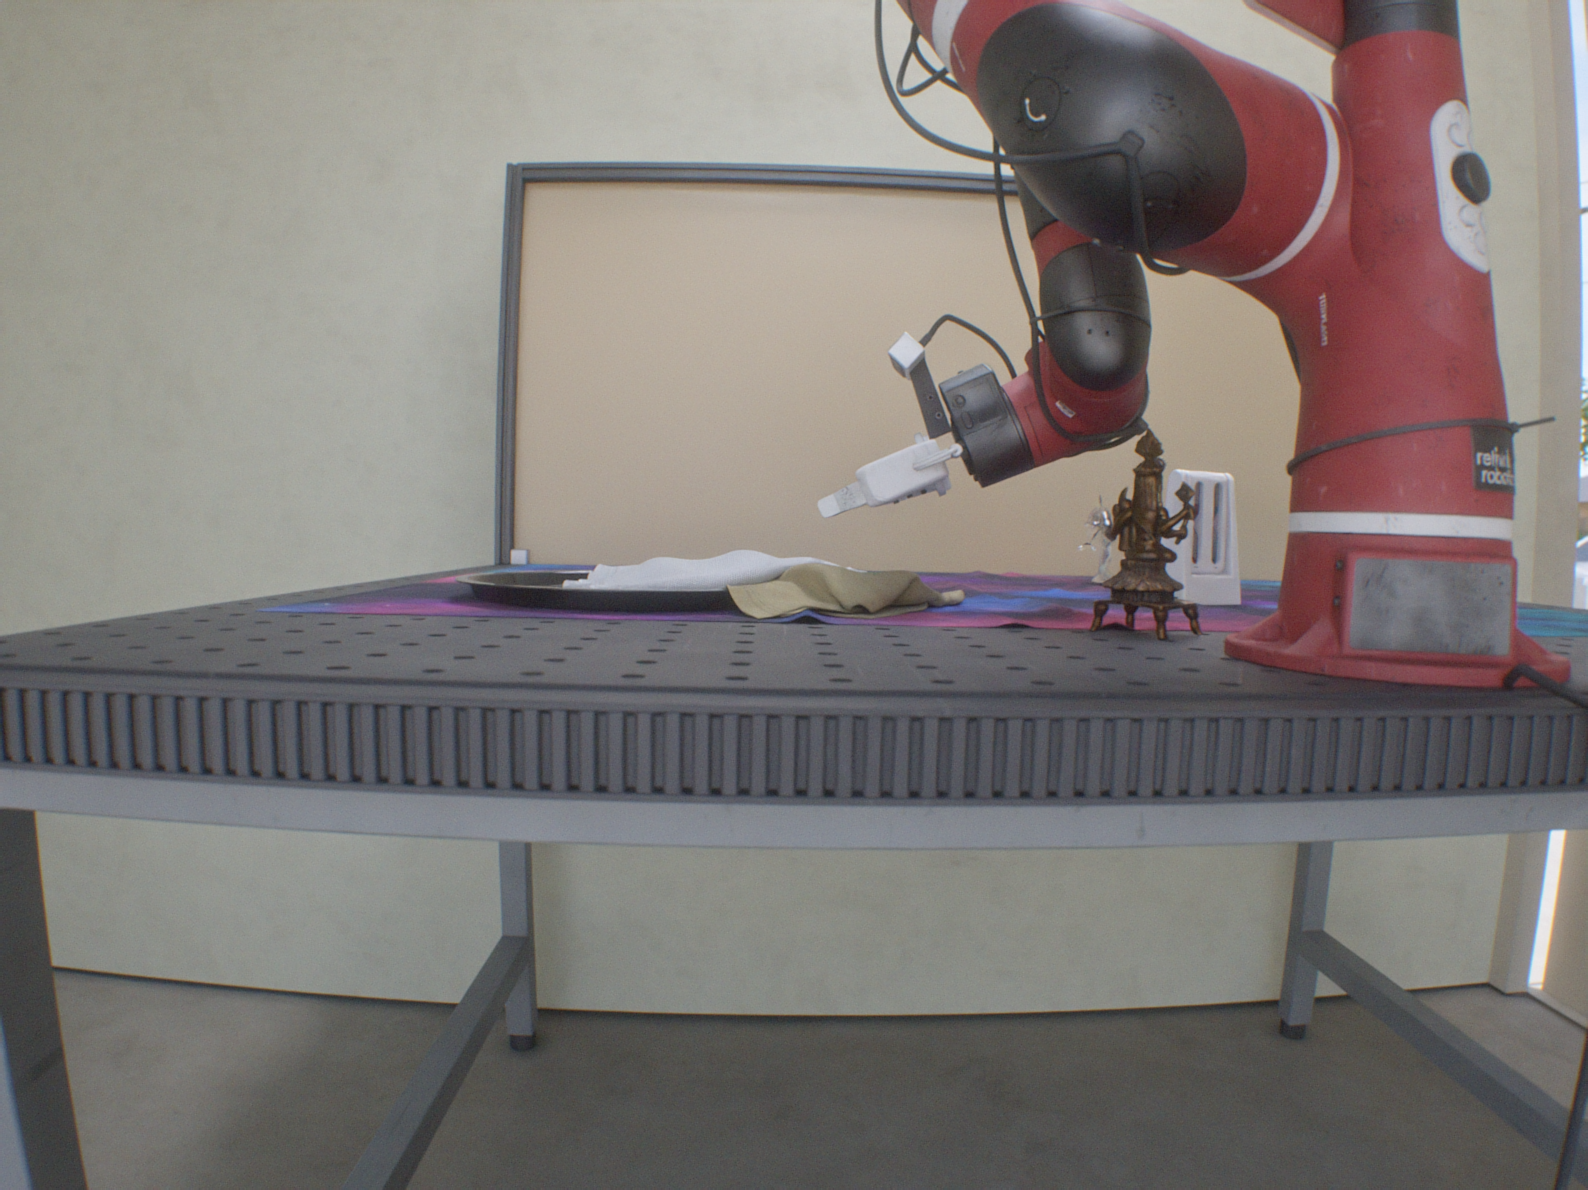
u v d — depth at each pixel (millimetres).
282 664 466
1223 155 493
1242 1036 1808
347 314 1766
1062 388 782
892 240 1705
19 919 476
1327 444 543
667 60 1753
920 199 1701
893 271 1709
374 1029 1761
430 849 1846
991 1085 1660
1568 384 1799
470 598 905
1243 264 578
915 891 1885
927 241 1707
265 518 1788
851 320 1713
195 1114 1420
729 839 459
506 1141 1445
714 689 442
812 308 1709
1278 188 525
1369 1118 1499
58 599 1783
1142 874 1900
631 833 457
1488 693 456
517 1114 1523
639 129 1761
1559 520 1819
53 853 1820
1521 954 1887
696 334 1706
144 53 1708
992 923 1896
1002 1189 1365
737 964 1884
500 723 411
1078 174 506
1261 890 1913
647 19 1745
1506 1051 1678
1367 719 424
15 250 1727
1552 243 1797
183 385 1763
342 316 1766
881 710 415
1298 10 522
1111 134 485
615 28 1744
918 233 1706
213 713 406
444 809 453
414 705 409
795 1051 1776
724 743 415
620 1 1740
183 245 1742
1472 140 516
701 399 1714
